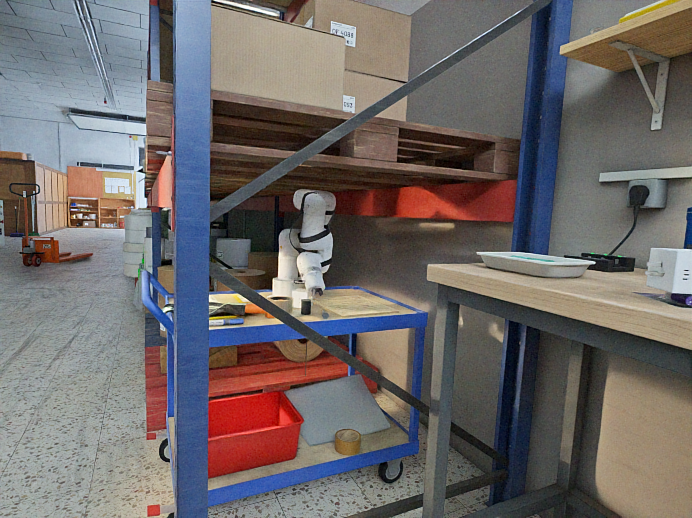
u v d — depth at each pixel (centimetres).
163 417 188.8
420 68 203.4
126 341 309.3
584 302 65.3
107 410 204.9
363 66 156.9
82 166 1660.8
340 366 238.0
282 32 105.0
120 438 180.9
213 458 129.1
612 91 120.4
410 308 159.5
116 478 154.4
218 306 149.3
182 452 89.9
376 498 149.7
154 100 94.4
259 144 164.6
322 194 158.1
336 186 214.6
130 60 890.5
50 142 1606.8
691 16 85.6
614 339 63.2
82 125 1561.7
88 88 1122.6
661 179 109.2
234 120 122.1
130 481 153.1
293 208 341.0
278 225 380.1
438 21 190.7
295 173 149.3
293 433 139.7
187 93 81.9
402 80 164.2
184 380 88.3
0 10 681.2
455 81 180.7
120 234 1399.9
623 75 117.6
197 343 88.5
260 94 104.5
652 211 111.2
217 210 90.3
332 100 112.8
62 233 1333.2
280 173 95.3
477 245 169.8
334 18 150.4
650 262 63.4
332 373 227.1
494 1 160.3
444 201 169.8
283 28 105.0
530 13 121.5
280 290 166.6
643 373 113.7
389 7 228.3
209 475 129.8
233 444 131.1
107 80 858.4
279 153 107.9
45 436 179.9
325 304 158.3
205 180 85.3
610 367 121.7
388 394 233.2
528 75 130.4
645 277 93.8
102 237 1244.5
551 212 130.6
